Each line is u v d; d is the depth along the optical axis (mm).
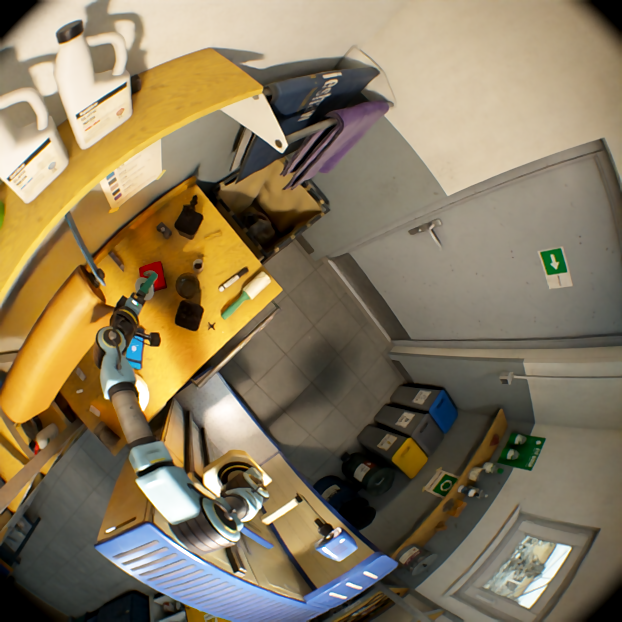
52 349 336
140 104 273
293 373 2011
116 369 365
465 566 791
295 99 566
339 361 2170
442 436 1903
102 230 693
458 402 2006
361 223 1476
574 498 592
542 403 1191
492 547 779
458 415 2039
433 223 1240
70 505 995
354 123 671
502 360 1332
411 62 582
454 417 1967
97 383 758
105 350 370
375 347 2318
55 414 582
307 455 2001
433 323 1800
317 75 528
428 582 834
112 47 141
